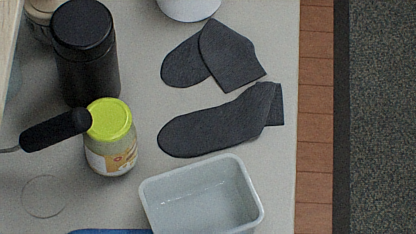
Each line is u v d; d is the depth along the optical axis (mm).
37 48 1514
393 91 2535
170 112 1464
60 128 1312
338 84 2546
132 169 1421
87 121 1307
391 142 2468
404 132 2481
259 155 1433
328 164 2444
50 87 1482
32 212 1389
